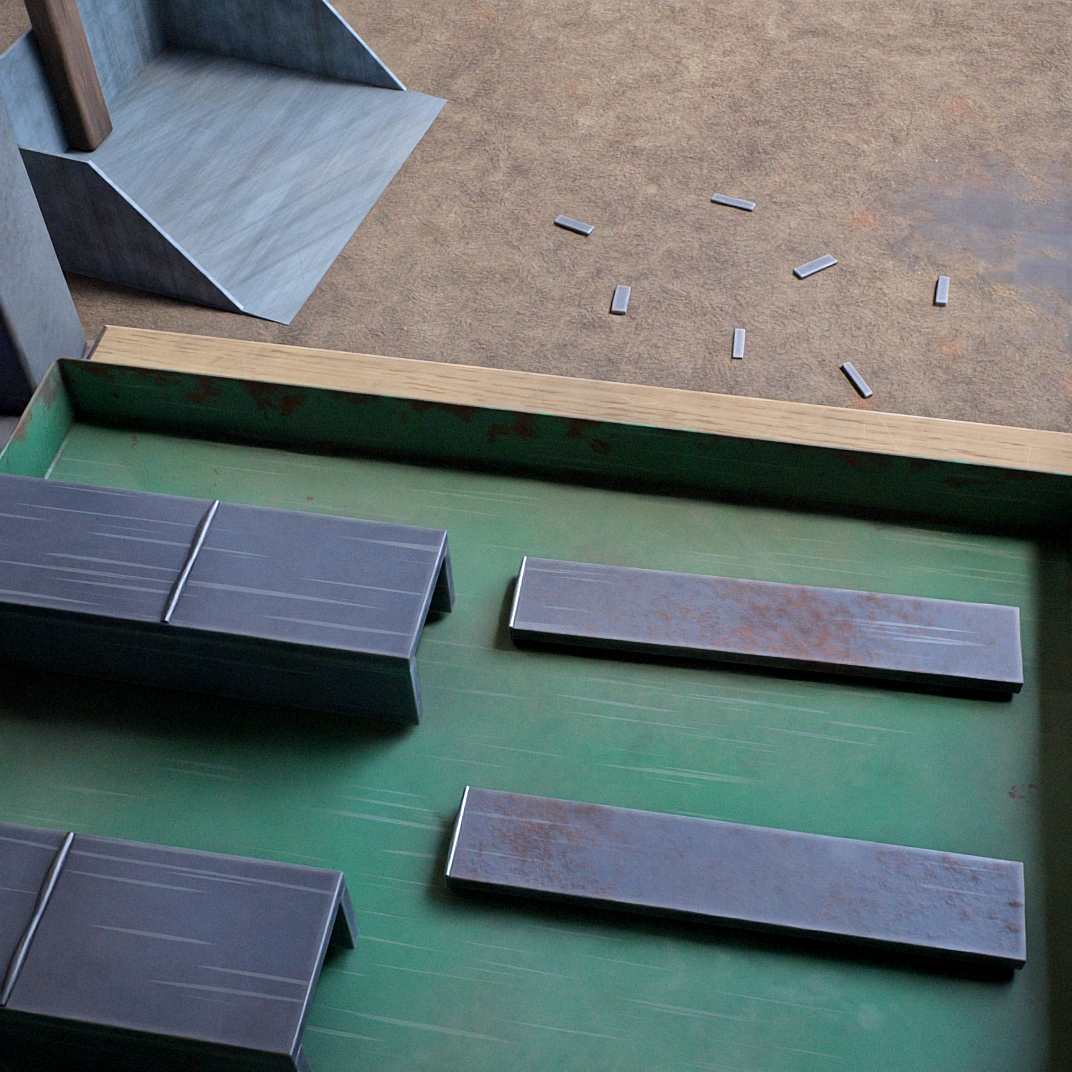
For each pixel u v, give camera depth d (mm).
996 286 887
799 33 1063
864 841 426
